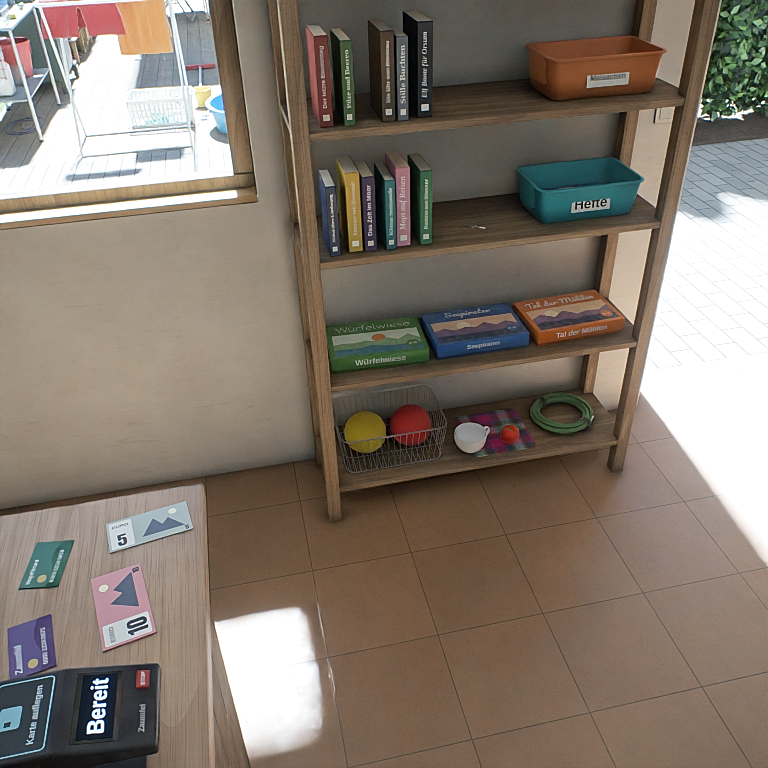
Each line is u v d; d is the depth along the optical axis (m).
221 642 2.033
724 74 5.166
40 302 2.107
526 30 1.970
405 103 1.721
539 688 1.894
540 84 1.883
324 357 2.027
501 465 2.578
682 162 1.924
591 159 2.132
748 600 2.093
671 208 1.995
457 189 2.181
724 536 2.287
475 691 1.893
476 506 2.422
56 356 2.210
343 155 1.902
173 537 1.106
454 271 2.333
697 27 1.742
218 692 1.251
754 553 2.229
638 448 2.629
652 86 1.866
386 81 1.690
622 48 1.968
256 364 2.371
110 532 1.116
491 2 1.913
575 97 1.836
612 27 2.013
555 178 2.136
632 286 2.511
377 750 1.777
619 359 2.680
